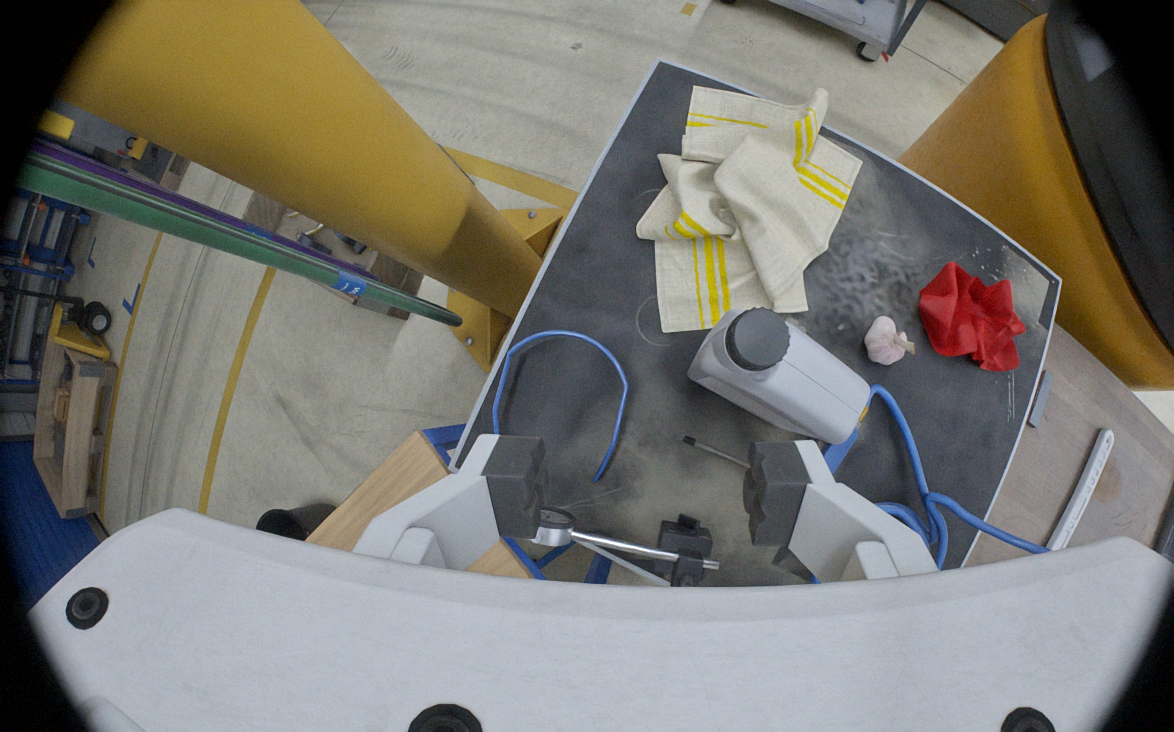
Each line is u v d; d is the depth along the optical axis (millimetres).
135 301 2014
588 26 1608
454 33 1702
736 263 535
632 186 558
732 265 535
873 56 1373
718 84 543
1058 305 620
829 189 518
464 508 86
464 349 1641
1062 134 469
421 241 763
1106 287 493
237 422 1817
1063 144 473
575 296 565
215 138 331
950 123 832
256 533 61
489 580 56
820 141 520
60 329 1753
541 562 1446
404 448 606
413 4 1749
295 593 51
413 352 1672
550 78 1624
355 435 1705
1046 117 495
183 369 1900
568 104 1609
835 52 1455
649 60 1567
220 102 299
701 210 489
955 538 483
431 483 599
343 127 453
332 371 1729
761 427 529
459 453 586
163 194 405
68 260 2235
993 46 1324
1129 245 401
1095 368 543
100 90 197
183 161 1956
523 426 570
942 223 495
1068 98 421
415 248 775
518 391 572
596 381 558
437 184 695
